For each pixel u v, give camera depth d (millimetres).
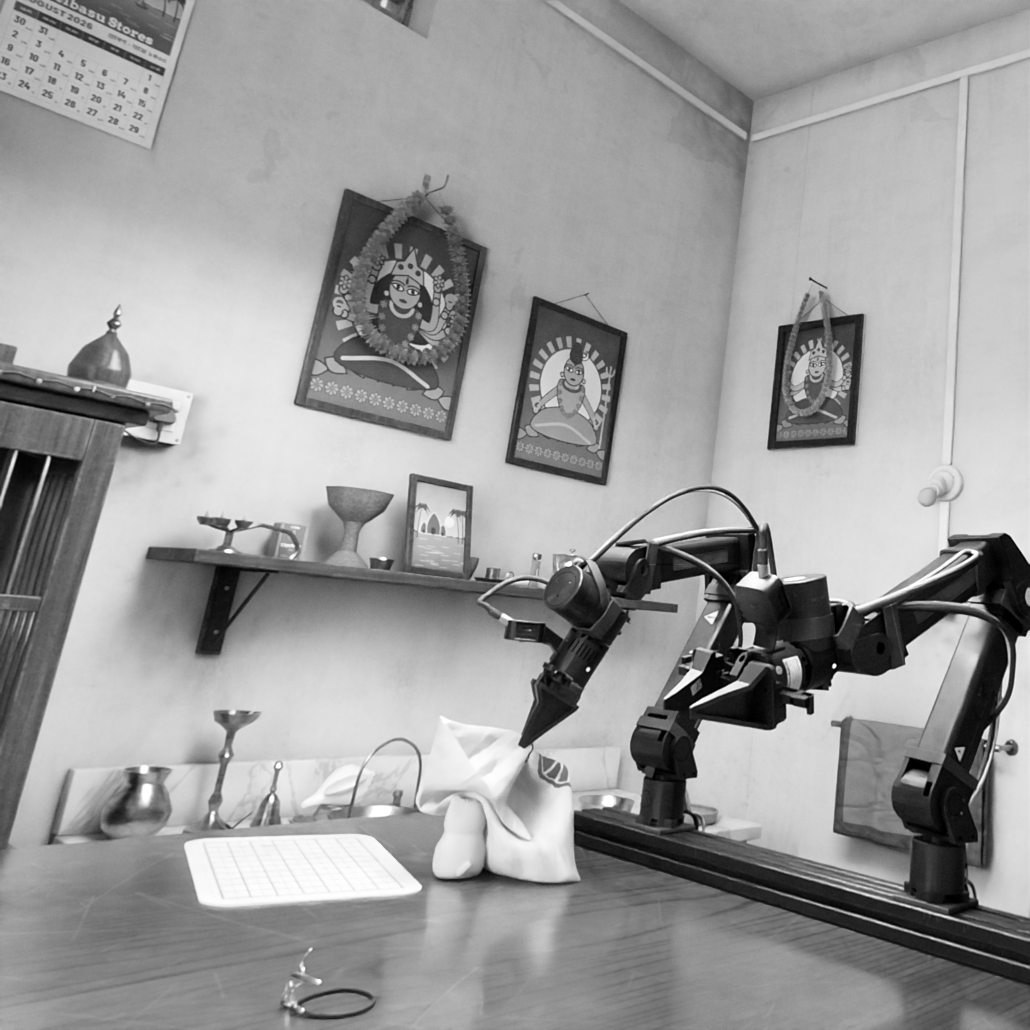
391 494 1933
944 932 1030
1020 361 2400
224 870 1088
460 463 2244
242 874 1079
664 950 961
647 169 2830
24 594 1447
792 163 3076
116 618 1678
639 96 2833
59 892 970
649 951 954
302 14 2047
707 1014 812
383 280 2127
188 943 865
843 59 2989
